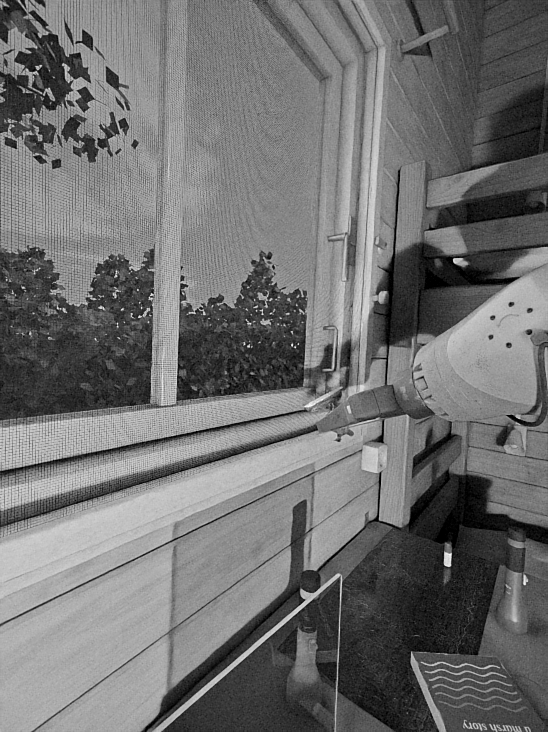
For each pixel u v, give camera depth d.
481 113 1.668
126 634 0.408
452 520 1.685
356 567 0.763
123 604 0.402
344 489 0.836
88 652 0.374
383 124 0.770
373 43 0.754
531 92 1.558
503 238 0.826
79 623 0.365
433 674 0.500
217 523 0.512
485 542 1.280
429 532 1.272
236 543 0.546
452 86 1.340
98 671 0.384
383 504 0.979
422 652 0.534
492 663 0.524
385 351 0.988
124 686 0.410
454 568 0.778
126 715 0.415
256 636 0.573
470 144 1.653
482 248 0.851
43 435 0.359
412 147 1.047
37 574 0.308
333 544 0.808
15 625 0.321
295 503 0.671
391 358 0.962
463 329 0.364
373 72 0.771
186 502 0.407
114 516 0.340
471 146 1.673
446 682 0.489
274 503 0.618
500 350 0.321
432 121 1.180
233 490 0.497
